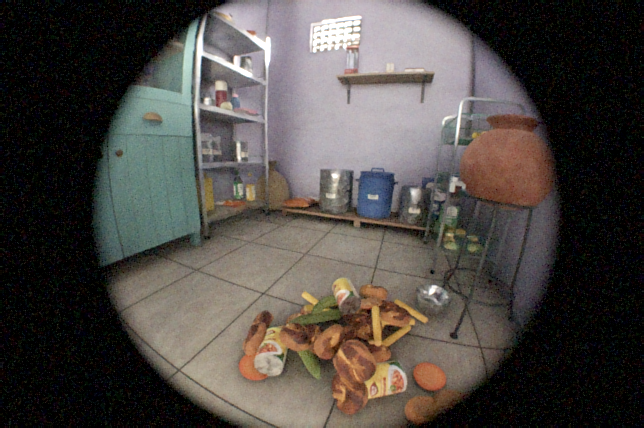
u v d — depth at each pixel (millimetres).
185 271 926
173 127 945
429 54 1554
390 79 1647
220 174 1790
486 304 580
